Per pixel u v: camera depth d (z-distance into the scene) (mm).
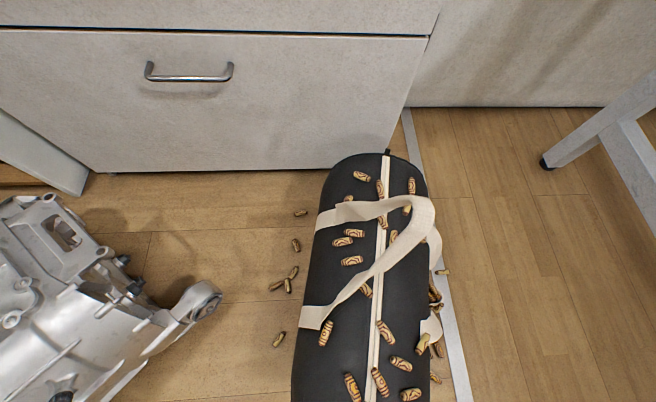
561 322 648
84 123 522
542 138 875
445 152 829
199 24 366
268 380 565
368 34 401
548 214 764
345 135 602
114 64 412
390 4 357
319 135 597
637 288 694
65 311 381
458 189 779
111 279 488
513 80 808
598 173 833
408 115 877
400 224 462
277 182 752
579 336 638
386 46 411
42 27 365
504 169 817
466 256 700
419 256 471
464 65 749
